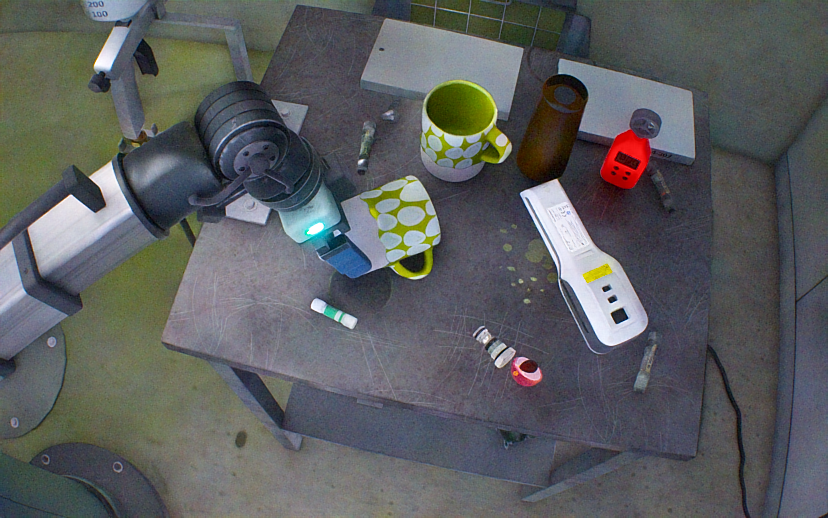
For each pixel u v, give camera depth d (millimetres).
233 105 520
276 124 527
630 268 807
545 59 938
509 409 733
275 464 1522
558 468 1196
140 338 1631
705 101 924
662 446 718
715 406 1607
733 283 1752
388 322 769
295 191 595
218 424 1554
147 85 1959
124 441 1521
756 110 1734
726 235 1813
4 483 856
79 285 543
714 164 1912
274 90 898
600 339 718
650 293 795
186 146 521
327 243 658
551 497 1510
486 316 776
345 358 750
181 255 1729
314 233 634
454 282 792
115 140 1873
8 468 920
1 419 1499
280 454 1532
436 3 1533
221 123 516
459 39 923
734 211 1848
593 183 855
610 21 1609
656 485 1523
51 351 1590
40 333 550
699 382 750
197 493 1482
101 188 517
